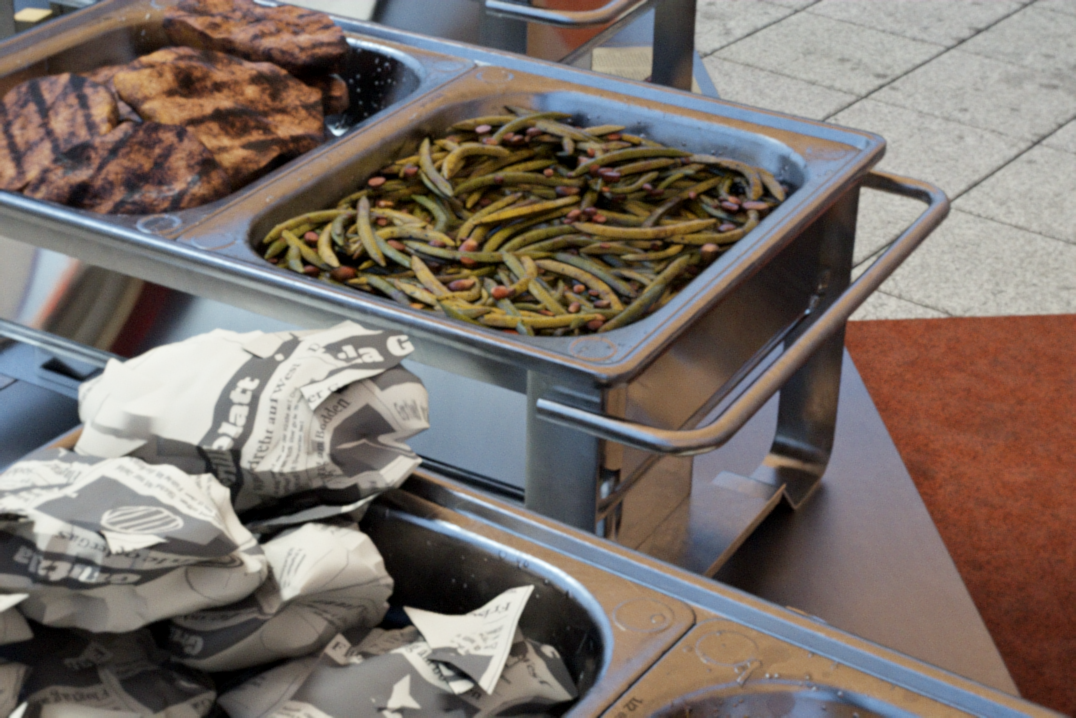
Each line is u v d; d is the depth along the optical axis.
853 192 1.221
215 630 0.759
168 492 0.748
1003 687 1.116
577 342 0.980
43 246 1.116
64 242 1.106
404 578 0.855
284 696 0.760
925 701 0.741
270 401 0.825
